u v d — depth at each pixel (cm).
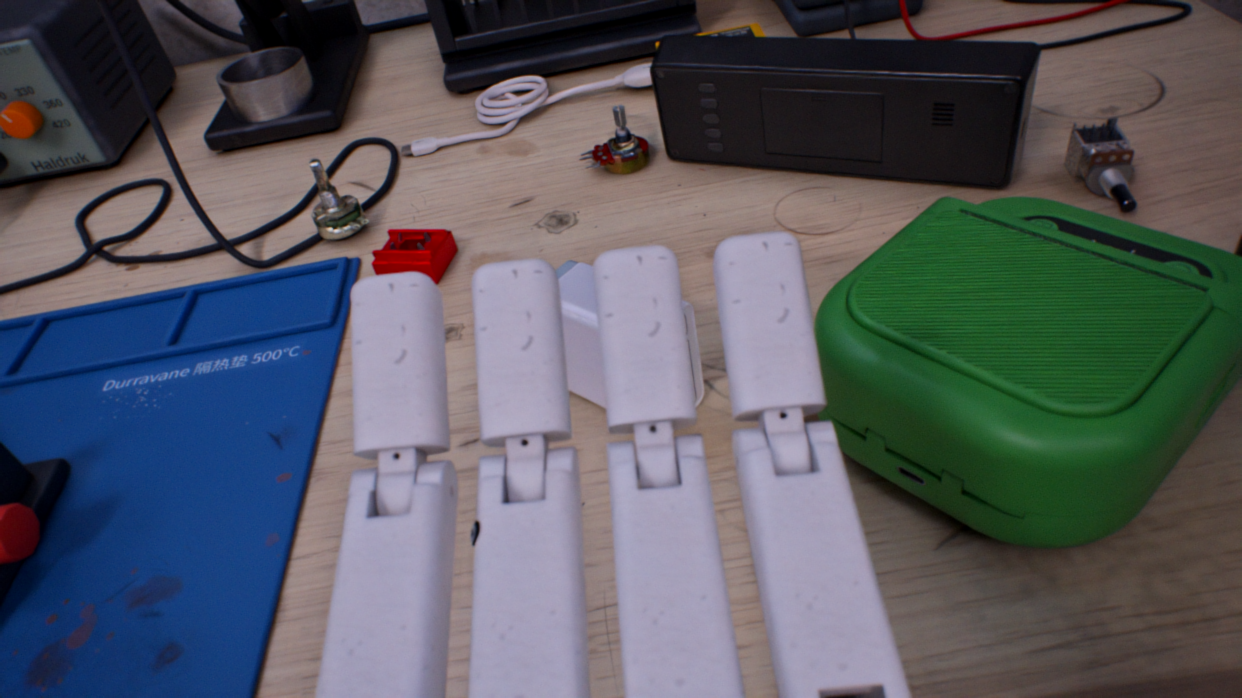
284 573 27.6
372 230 43.0
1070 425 20.5
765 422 12.9
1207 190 34.3
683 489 12.1
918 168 37.3
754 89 37.7
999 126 34.3
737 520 26.2
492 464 12.9
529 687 10.5
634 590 11.2
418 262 37.8
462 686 23.6
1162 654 21.2
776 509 11.8
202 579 27.6
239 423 33.0
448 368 33.9
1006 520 22.4
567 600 11.3
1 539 27.1
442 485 12.8
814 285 34.0
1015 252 25.2
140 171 53.0
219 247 43.8
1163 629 21.6
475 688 10.6
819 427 12.8
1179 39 43.7
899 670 10.3
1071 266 24.4
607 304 13.3
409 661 10.9
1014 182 36.9
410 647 11.0
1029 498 21.5
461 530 27.7
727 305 13.3
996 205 30.9
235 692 24.3
